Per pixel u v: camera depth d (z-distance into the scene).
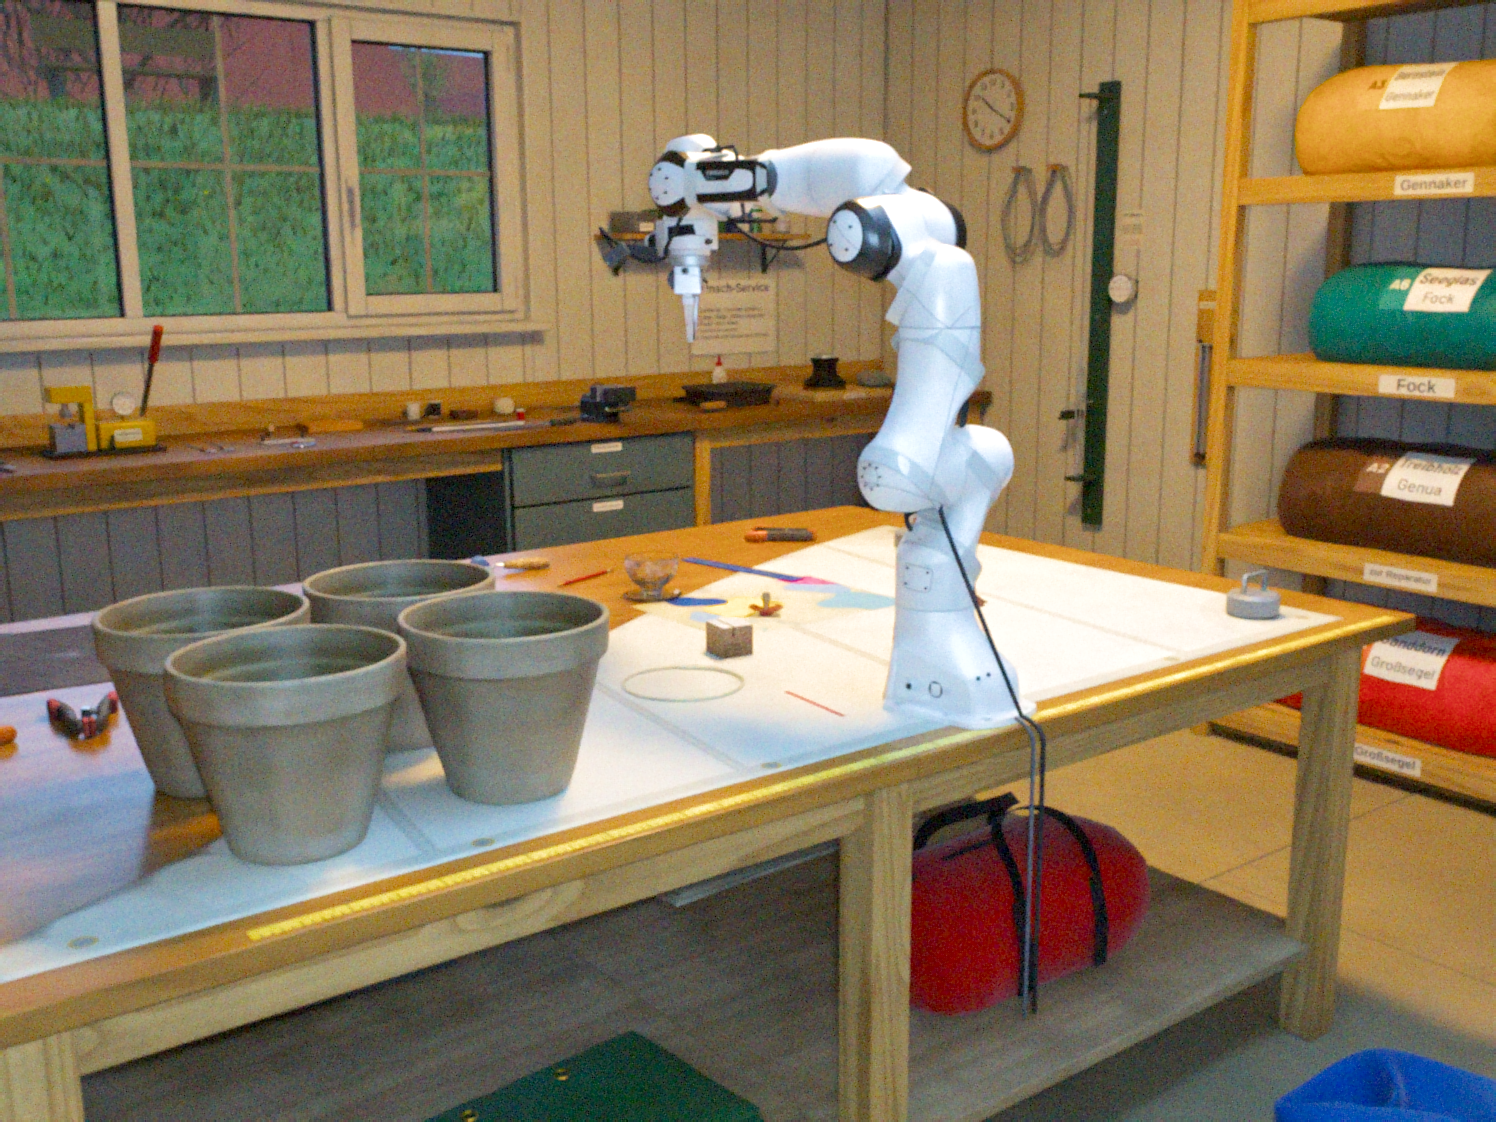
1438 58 4.236
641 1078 2.200
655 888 1.765
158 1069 2.323
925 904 2.389
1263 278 4.767
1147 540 5.265
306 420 4.754
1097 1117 2.501
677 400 5.408
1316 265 4.615
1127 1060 2.677
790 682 2.216
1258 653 2.358
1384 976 2.980
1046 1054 2.348
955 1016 2.466
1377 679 4.056
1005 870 2.465
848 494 6.247
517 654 1.639
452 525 4.905
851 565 3.043
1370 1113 2.337
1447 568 3.848
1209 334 4.928
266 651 1.688
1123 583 2.861
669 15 5.358
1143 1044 2.730
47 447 4.231
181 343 4.426
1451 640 3.986
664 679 2.236
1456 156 3.735
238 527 4.698
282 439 4.339
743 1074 2.296
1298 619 2.573
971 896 2.396
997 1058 2.337
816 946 2.718
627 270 5.418
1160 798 3.956
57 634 2.526
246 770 1.506
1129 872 2.569
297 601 1.849
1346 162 3.965
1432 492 3.883
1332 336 4.057
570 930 2.789
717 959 2.671
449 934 1.603
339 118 4.712
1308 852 2.685
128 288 4.430
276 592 1.882
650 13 5.309
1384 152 3.865
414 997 2.542
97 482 3.807
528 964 2.657
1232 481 4.957
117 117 4.338
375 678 1.531
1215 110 4.829
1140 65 5.035
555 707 1.693
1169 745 4.379
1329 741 2.622
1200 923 2.801
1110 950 2.587
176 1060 2.348
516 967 2.646
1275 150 4.677
